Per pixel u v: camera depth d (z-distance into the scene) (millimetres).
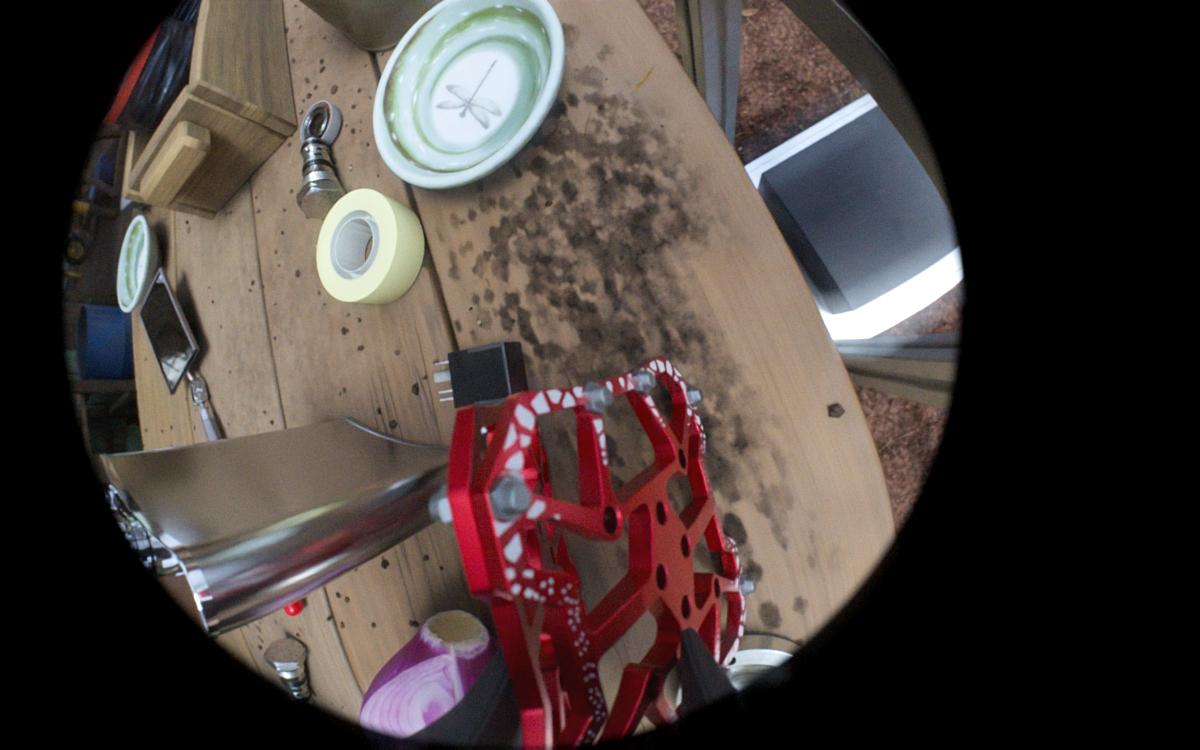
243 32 234
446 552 169
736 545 118
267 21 261
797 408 115
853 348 381
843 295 514
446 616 131
